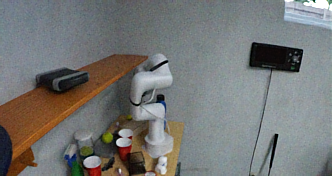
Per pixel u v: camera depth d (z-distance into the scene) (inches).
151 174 32.71
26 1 19.30
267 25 41.08
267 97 47.28
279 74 44.60
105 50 43.63
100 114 44.30
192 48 46.36
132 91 31.09
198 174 60.22
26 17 19.93
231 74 46.94
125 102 54.98
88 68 33.82
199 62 47.30
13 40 18.59
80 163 34.73
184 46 46.52
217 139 54.24
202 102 50.95
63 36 28.13
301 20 46.58
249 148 53.59
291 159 52.62
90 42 36.66
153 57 32.54
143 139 44.26
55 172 28.16
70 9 28.61
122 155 35.78
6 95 18.49
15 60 19.37
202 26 44.04
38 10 21.72
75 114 33.98
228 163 56.72
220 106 50.47
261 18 40.79
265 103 46.80
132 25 46.72
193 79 49.13
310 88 44.13
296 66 41.40
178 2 42.93
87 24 34.55
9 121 14.72
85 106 37.38
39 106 18.17
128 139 37.23
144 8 44.71
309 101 45.37
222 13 42.12
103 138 39.95
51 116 16.40
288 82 44.83
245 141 52.97
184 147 57.12
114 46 48.26
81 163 34.77
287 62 41.54
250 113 49.69
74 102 19.66
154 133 37.73
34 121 15.25
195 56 46.94
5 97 18.35
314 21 45.75
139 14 45.44
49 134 26.84
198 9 42.76
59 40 27.31
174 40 46.40
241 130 51.94
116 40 48.82
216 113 51.39
